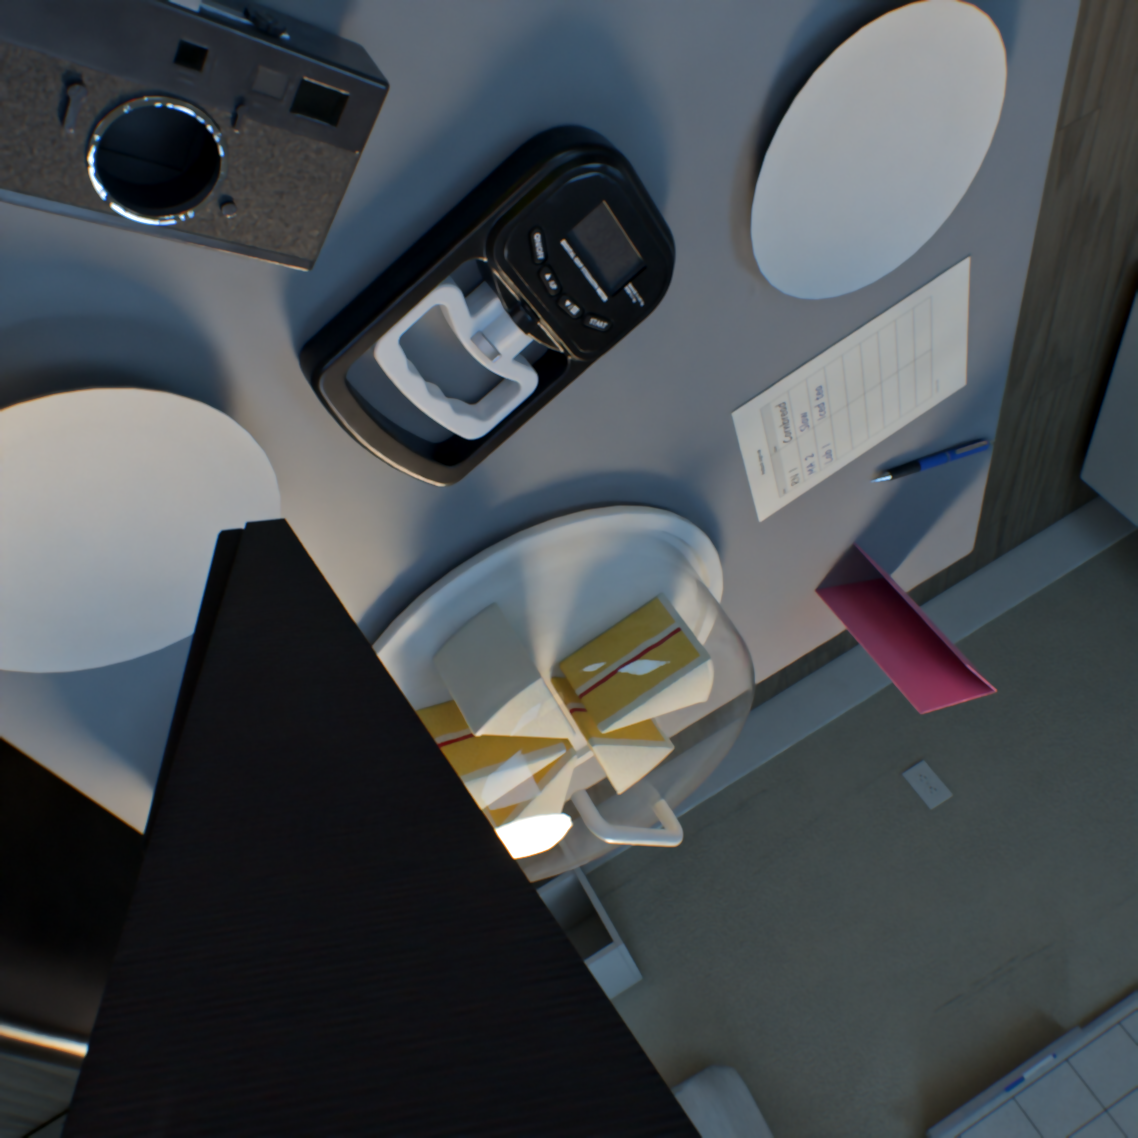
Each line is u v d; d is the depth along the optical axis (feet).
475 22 1.516
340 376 1.729
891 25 1.850
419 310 1.728
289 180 1.409
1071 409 8.747
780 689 9.718
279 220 1.444
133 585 1.844
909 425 2.847
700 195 1.941
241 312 1.648
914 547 3.367
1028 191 2.407
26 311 1.484
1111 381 8.378
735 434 2.493
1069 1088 7.680
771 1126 7.938
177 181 1.409
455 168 1.659
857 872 8.822
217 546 0.242
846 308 2.374
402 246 1.708
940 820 8.928
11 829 2.439
